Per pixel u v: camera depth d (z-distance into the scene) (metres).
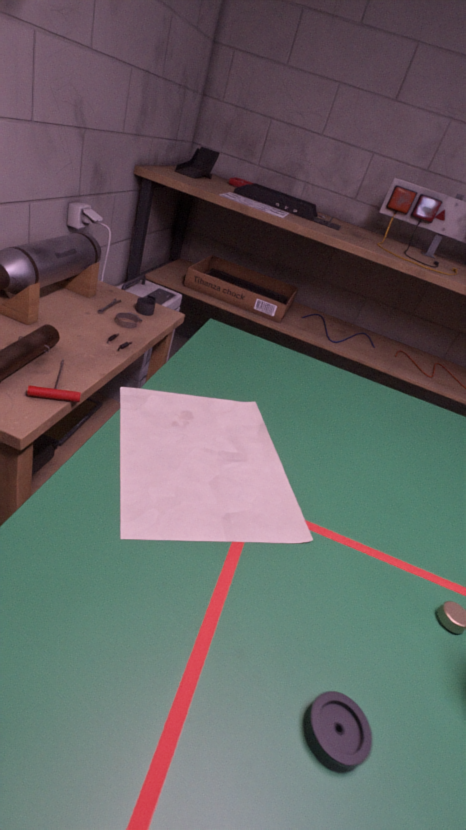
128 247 1.986
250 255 2.374
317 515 0.548
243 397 0.730
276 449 0.637
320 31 1.852
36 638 0.344
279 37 1.902
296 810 0.302
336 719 0.346
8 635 0.340
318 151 2.057
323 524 0.537
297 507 0.541
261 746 0.327
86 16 1.210
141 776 0.293
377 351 2.123
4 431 0.792
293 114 2.018
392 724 0.366
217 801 0.294
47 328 1.026
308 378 0.858
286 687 0.367
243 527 0.496
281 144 2.088
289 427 0.695
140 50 1.497
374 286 2.264
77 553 0.414
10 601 0.361
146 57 1.545
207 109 2.109
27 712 0.304
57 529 0.429
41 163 1.270
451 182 1.964
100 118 1.440
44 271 1.130
